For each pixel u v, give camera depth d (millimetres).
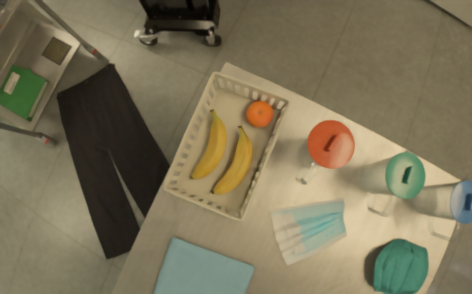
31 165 1546
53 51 1422
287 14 1655
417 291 610
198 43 1631
